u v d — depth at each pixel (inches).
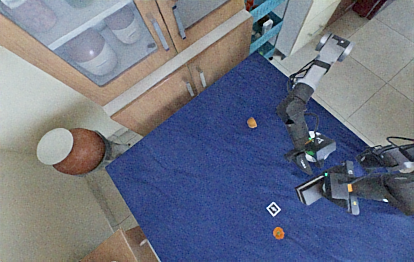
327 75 71.85
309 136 21.68
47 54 21.80
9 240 33.43
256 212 31.80
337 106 67.62
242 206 32.27
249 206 32.18
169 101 40.40
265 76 39.95
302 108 20.31
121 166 36.25
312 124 35.83
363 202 30.98
